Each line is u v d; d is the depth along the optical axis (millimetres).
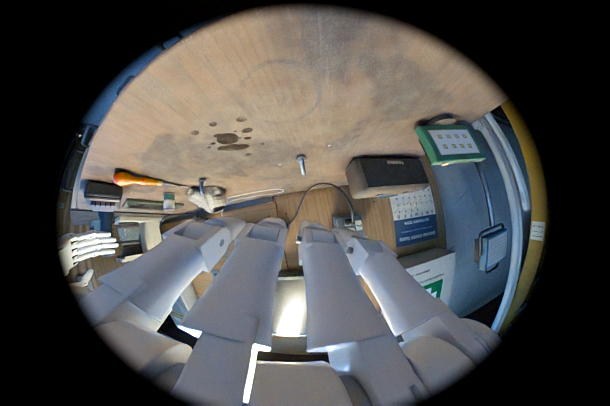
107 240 98
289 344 506
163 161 133
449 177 487
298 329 494
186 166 173
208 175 235
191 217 664
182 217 679
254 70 53
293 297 509
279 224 51
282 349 508
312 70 60
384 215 496
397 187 242
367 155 250
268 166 261
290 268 532
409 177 237
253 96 82
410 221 477
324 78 69
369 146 209
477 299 387
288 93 86
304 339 498
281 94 86
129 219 324
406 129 143
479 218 430
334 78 69
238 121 113
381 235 493
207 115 89
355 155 250
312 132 162
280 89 79
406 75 52
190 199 298
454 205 477
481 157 81
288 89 81
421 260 377
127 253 300
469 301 402
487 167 421
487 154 418
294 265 530
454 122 89
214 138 131
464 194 464
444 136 102
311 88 81
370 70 55
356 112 118
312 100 99
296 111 115
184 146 123
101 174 76
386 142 191
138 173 128
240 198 494
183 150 130
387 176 240
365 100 96
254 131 140
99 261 284
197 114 82
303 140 182
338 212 521
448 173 488
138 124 55
